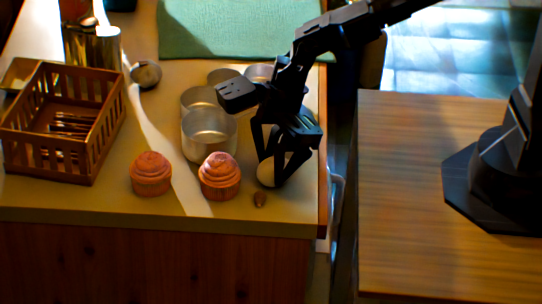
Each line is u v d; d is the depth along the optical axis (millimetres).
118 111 1436
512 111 1421
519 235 1419
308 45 1249
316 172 1401
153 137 1446
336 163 2774
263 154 1373
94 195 1345
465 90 3069
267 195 1359
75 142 1305
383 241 1399
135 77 1520
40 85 1523
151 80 1515
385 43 2856
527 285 1348
